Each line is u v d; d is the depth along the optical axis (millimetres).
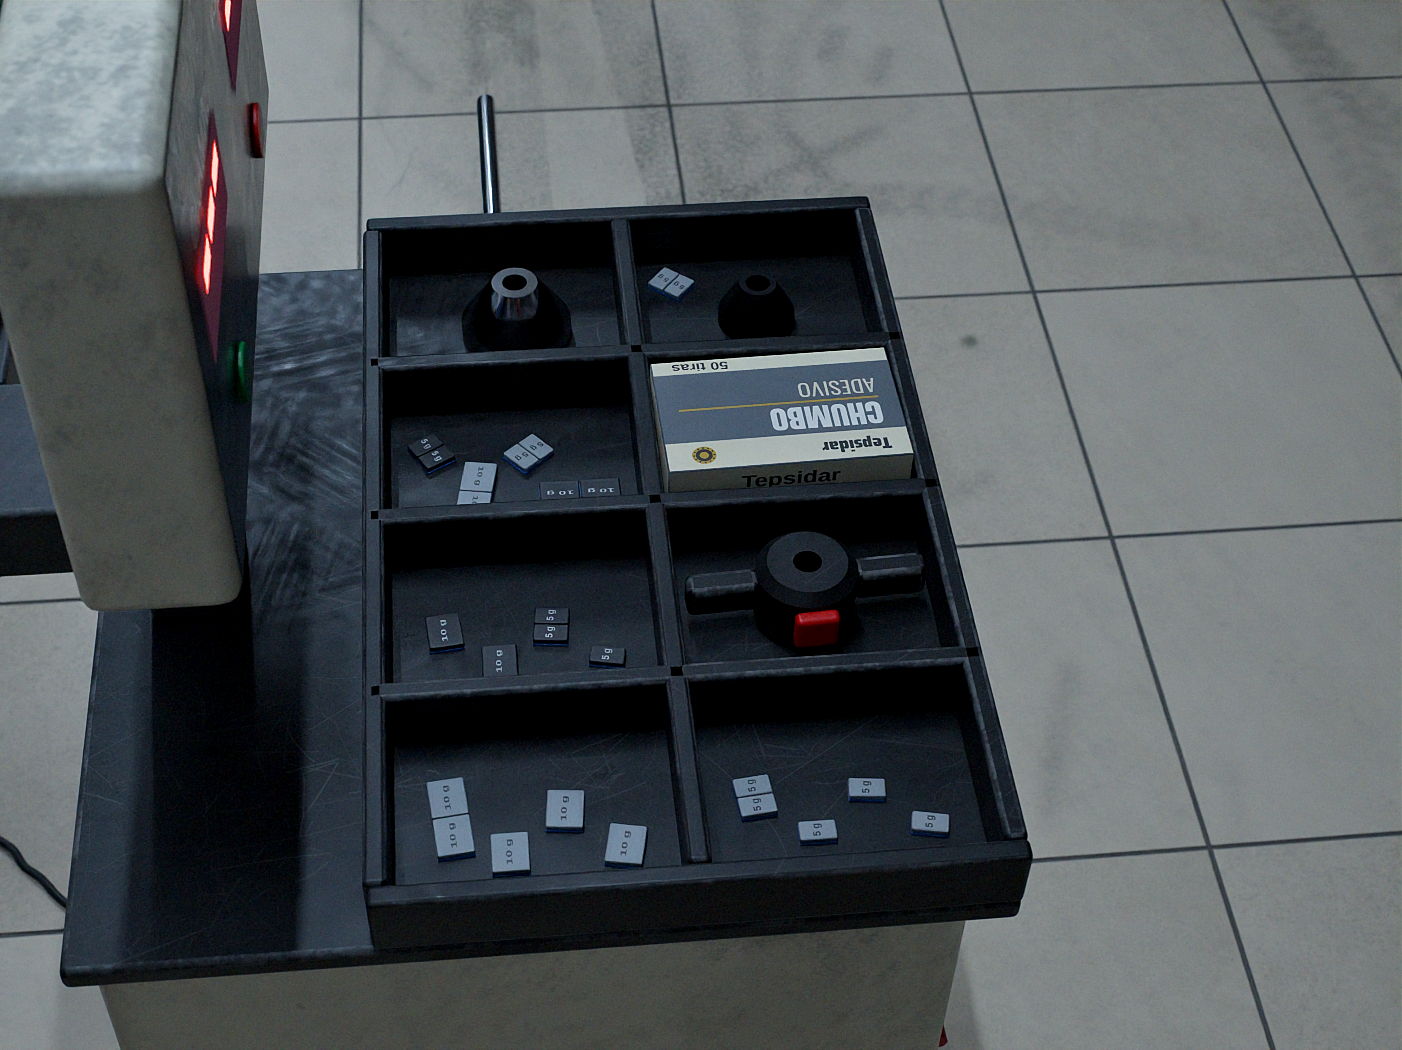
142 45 814
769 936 1082
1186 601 2290
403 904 1010
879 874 1033
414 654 1163
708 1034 1148
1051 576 2309
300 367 1314
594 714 1118
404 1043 1122
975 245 2683
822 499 1197
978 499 2384
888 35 2988
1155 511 2379
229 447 918
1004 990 1962
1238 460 2436
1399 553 2345
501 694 1098
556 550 1205
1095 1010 1950
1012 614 2271
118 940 1037
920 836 1091
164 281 800
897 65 2940
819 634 1149
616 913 1034
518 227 1355
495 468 1254
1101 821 2093
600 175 2759
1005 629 2257
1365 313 2615
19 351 817
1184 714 2186
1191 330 2585
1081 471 2418
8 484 1344
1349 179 2795
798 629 1145
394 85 2879
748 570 1165
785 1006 1135
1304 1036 1937
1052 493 2393
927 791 1110
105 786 1098
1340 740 2168
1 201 764
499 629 1176
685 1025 1138
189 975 1035
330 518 1229
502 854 1071
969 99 2891
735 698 1120
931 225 2707
